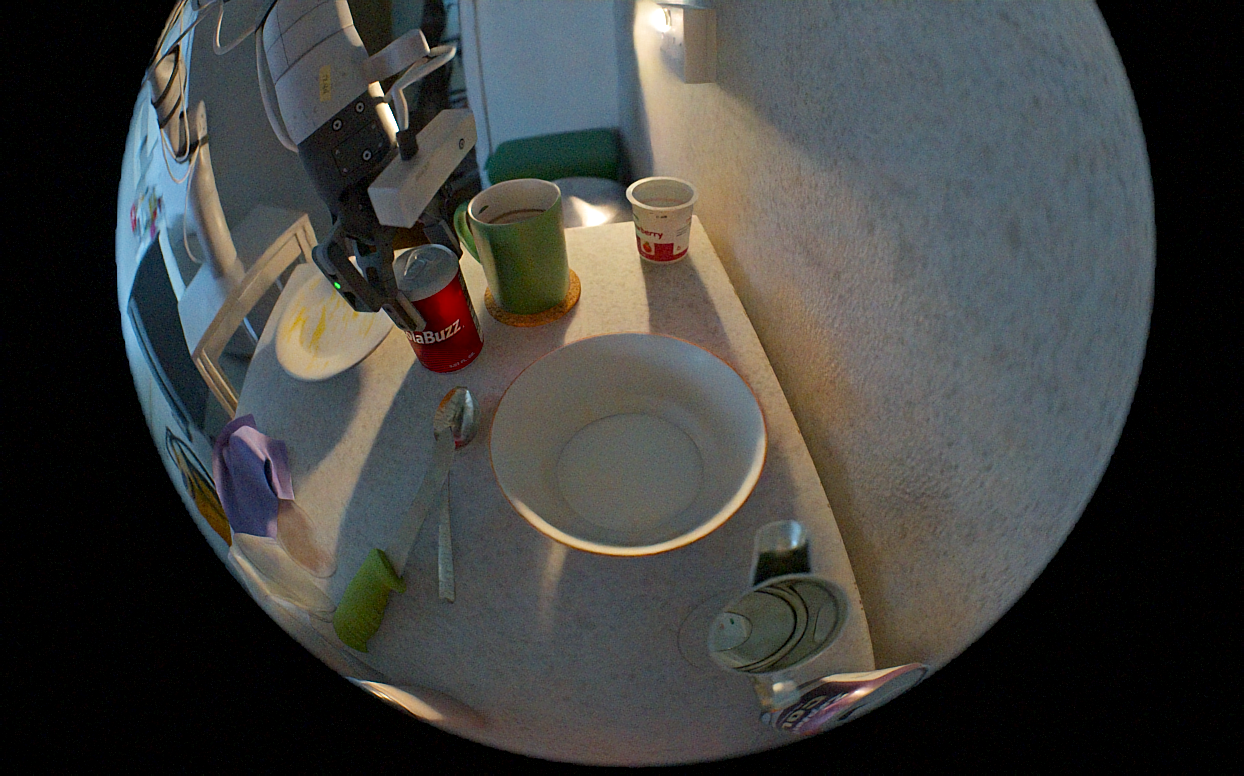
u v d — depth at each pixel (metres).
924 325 0.166
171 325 0.503
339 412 0.270
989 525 0.074
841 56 0.206
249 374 0.273
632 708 0.082
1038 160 0.080
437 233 0.315
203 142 0.291
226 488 0.114
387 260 0.242
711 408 0.252
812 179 0.273
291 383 0.283
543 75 1.376
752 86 0.346
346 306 0.376
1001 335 0.108
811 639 0.094
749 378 0.316
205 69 0.403
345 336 0.339
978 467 0.104
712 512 0.188
